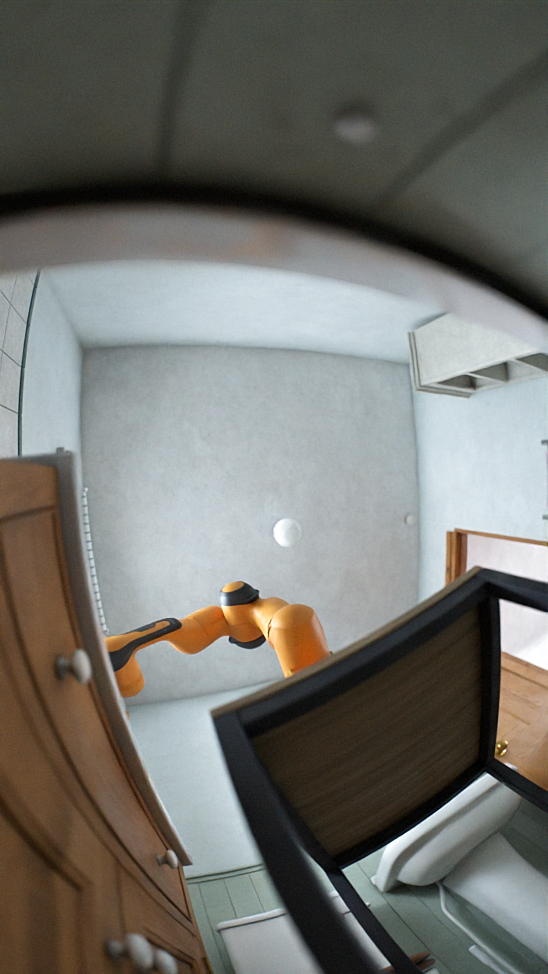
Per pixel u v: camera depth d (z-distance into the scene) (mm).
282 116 63
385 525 2406
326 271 146
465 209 104
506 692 1376
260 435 2046
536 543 1569
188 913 206
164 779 1165
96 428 1688
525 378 1483
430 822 582
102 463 1709
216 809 1013
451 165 79
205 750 1413
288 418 2110
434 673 372
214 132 67
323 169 90
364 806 349
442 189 94
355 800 341
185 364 1861
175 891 224
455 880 462
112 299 1179
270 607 862
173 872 267
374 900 522
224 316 1531
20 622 171
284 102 57
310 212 156
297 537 1960
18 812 81
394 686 348
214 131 67
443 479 2257
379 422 2365
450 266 198
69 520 300
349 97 54
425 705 371
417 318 1608
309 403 2160
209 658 1956
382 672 339
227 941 313
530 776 769
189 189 129
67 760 167
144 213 90
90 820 149
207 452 1932
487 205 98
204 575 1941
